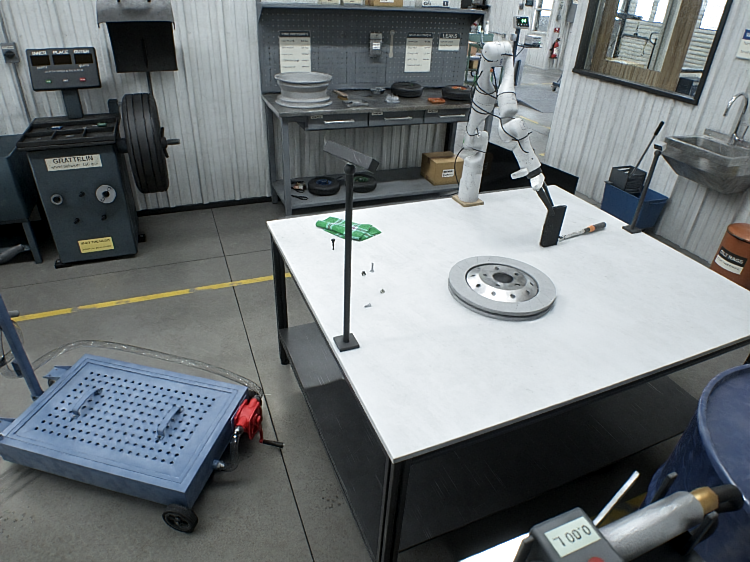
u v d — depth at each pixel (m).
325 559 1.646
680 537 0.487
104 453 1.753
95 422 1.872
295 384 2.358
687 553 0.485
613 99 4.207
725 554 0.790
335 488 1.885
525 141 1.831
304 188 3.929
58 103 3.259
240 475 1.913
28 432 1.809
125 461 1.730
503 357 1.400
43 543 1.626
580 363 1.391
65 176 2.876
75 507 1.750
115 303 2.847
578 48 4.446
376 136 4.281
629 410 1.981
